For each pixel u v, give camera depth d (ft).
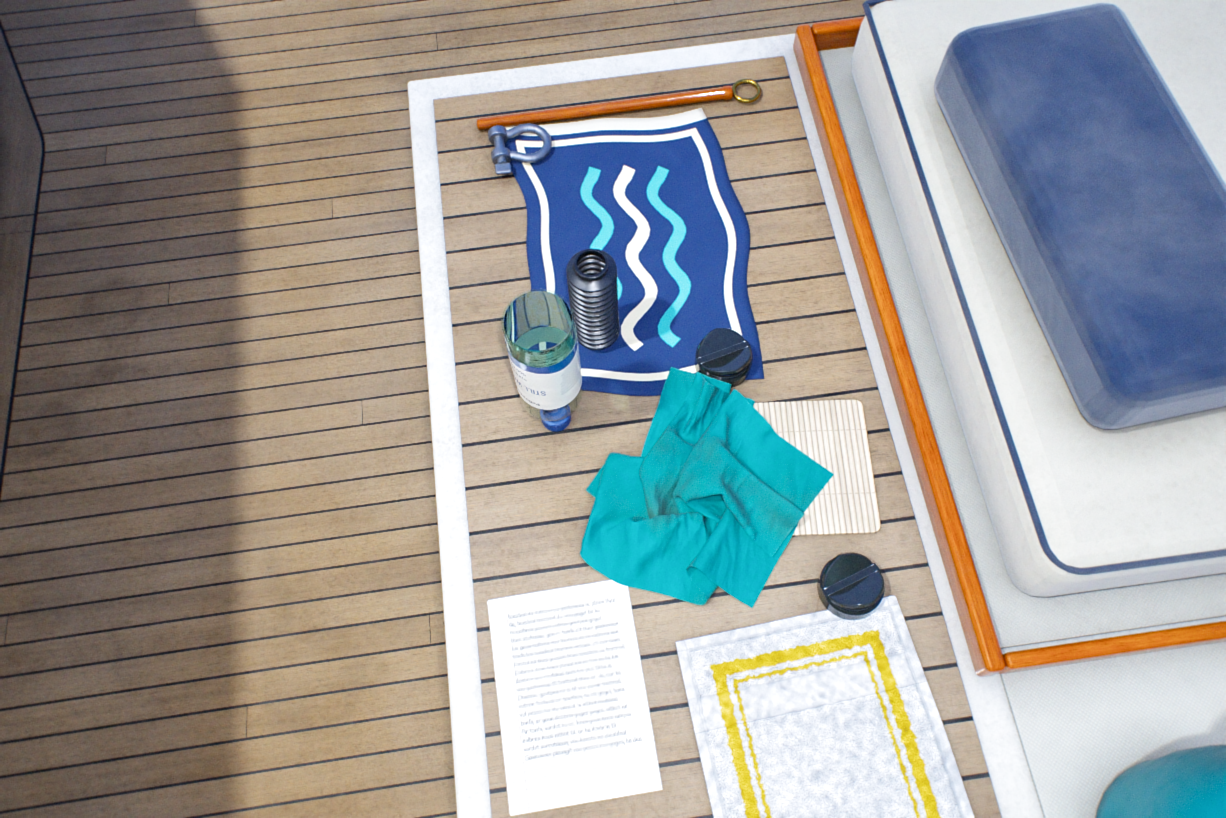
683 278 3.762
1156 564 2.898
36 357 5.918
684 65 4.239
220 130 6.627
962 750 3.026
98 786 4.885
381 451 5.612
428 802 4.819
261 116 6.671
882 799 2.960
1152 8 3.770
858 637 3.163
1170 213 2.984
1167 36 3.709
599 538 3.323
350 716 4.998
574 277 3.211
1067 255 2.955
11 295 6.100
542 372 2.920
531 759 3.038
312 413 5.723
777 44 4.278
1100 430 3.042
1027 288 3.160
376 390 5.777
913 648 3.146
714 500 3.350
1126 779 2.849
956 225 3.381
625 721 3.080
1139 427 3.044
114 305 6.061
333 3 7.101
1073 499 2.950
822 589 3.169
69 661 5.147
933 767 2.995
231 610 5.242
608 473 3.374
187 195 6.404
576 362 3.019
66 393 5.811
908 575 3.259
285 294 6.070
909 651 3.142
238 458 5.612
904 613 3.206
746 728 3.053
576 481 3.424
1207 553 2.901
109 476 5.582
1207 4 3.772
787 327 3.665
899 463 3.428
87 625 5.225
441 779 4.862
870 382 3.562
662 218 3.882
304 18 7.044
